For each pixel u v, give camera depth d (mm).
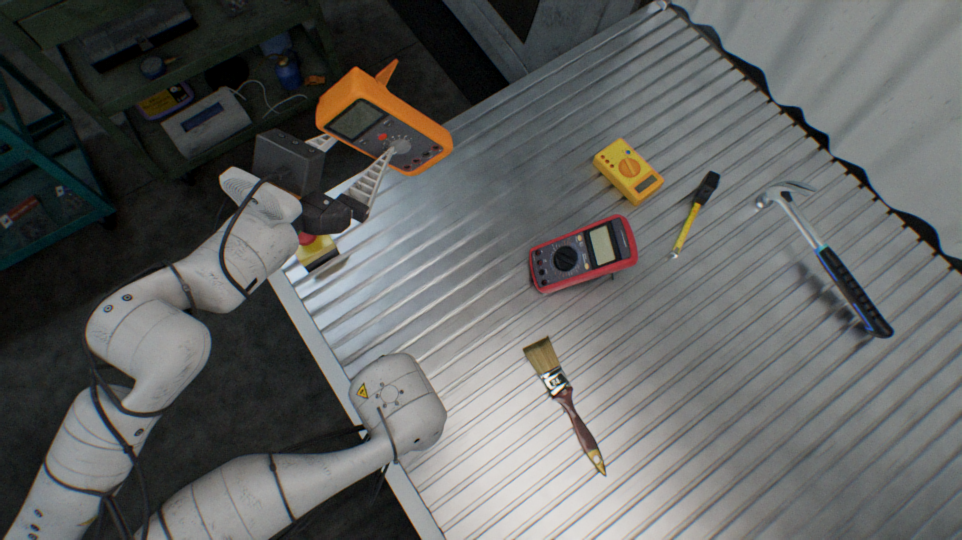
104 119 1527
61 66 2192
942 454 926
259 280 596
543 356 974
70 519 514
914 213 1085
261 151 599
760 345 996
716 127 1168
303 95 1968
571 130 1168
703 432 942
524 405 961
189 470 1636
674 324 1024
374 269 1056
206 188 1984
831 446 932
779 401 960
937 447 930
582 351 995
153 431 1678
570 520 905
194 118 1869
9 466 1644
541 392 969
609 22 1593
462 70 2158
